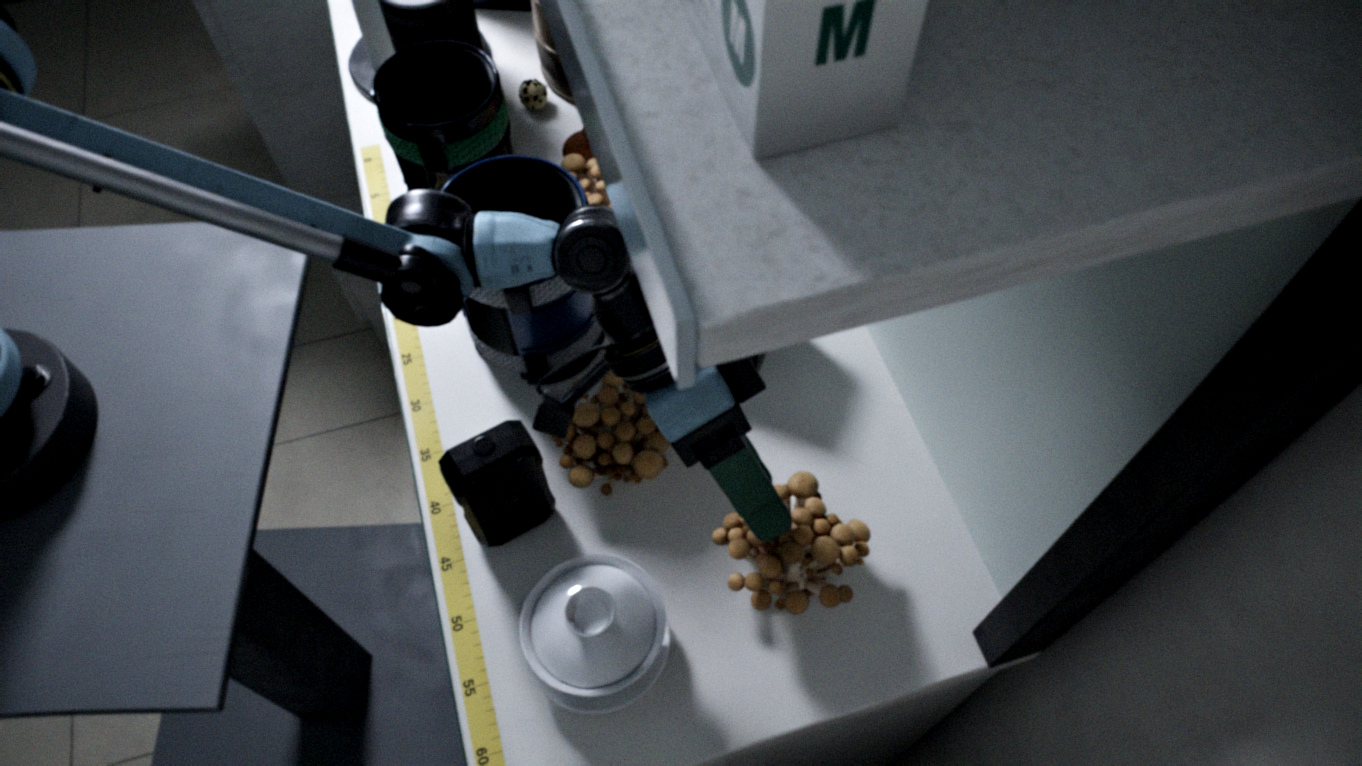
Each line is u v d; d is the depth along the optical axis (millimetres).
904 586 735
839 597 682
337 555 1620
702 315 245
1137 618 585
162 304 826
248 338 808
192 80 2229
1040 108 284
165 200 449
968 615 724
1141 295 472
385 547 1628
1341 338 317
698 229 259
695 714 685
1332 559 415
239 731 1471
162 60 2265
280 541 1632
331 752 1457
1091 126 280
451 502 767
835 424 807
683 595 730
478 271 562
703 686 695
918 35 250
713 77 290
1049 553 563
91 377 787
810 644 712
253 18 1185
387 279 507
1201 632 524
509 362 792
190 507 729
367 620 1563
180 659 669
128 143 472
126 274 842
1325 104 287
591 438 733
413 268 506
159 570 703
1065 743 729
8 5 2366
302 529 1643
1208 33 303
